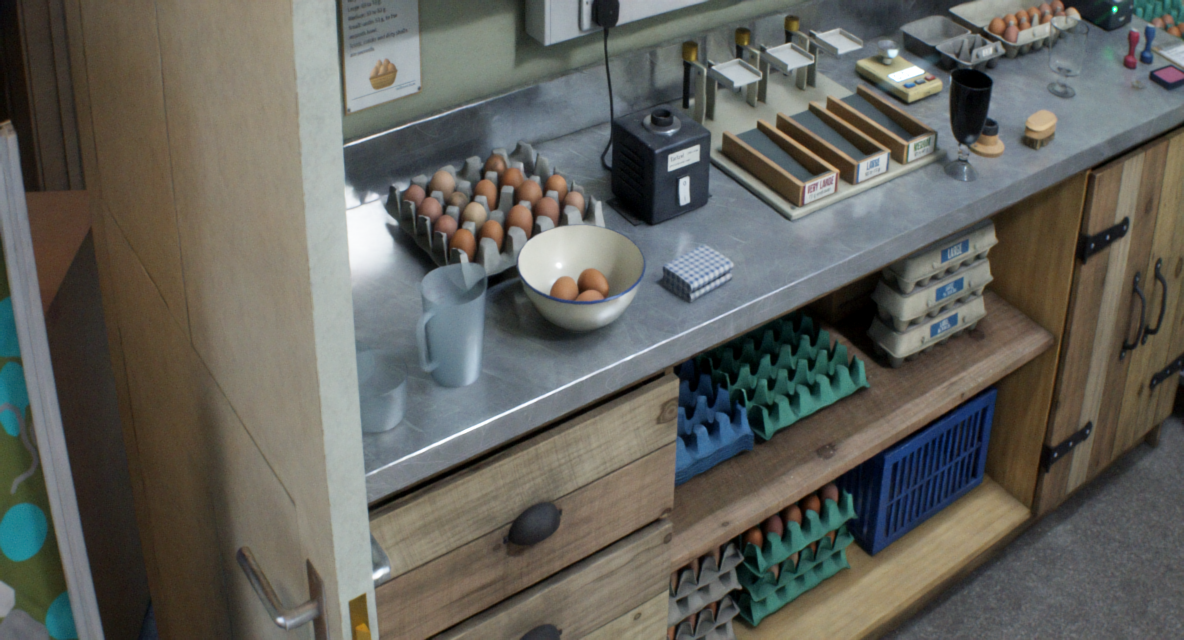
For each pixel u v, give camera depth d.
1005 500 3.052
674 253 2.198
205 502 1.747
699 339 2.042
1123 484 3.282
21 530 1.396
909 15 3.015
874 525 2.869
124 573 2.716
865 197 2.366
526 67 2.443
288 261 1.223
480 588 1.969
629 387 2.135
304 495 1.347
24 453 1.369
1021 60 2.905
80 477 2.454
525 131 2.468
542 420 1.901
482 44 2.367
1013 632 2.878
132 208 1.748
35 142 3.171
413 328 2.012
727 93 2.665
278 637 1.593
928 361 2.762
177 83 1.428
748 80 2.440
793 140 2.422
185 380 1.683
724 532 2.342
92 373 2.537
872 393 2.671
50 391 1.335
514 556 1.989
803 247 2.222
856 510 2.923
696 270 2.099
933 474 2.941
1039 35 2.920
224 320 1.466
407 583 1.877
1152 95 2.796
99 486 2.568
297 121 1.124
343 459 1.278
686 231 2.255
